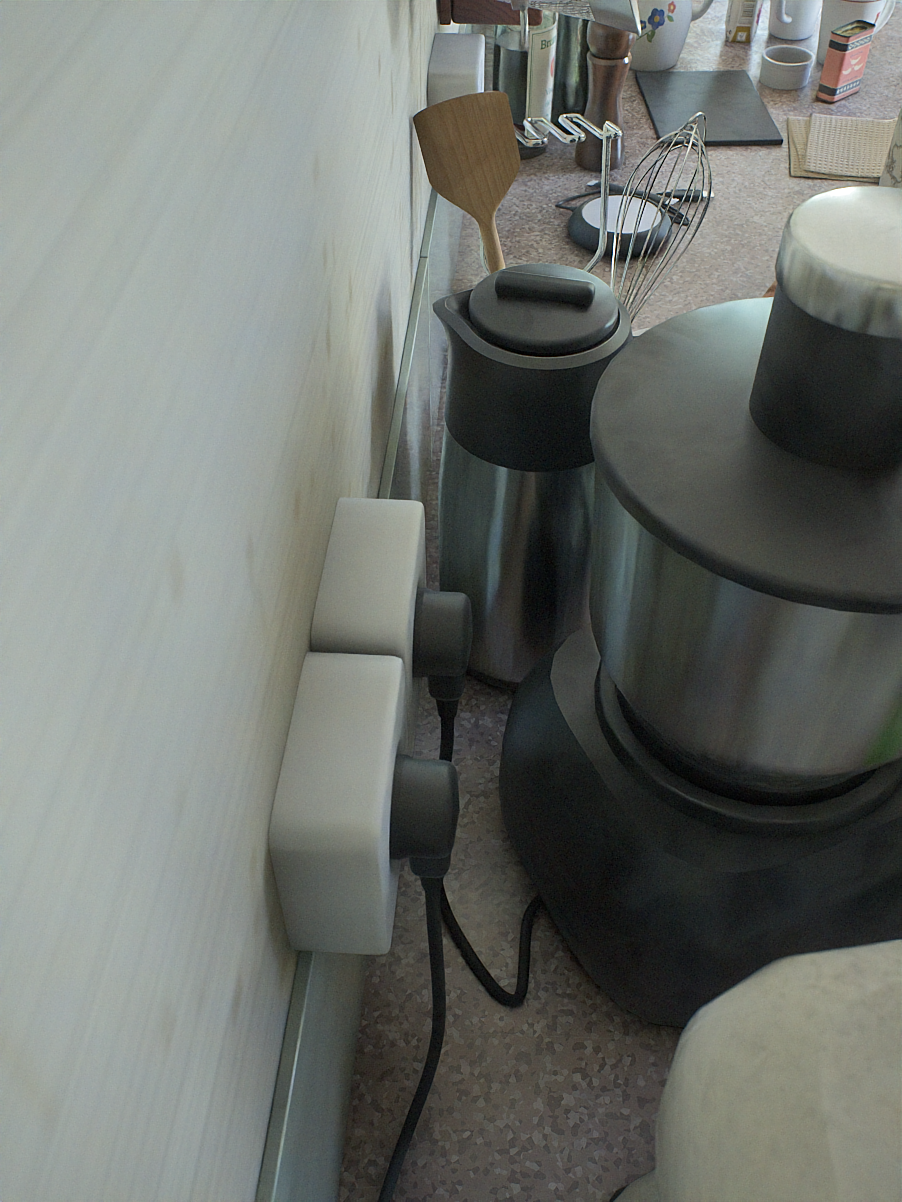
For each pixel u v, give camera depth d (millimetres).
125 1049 221
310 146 363
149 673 224
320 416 406
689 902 506
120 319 198
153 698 227
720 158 1268
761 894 505
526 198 1203
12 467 158
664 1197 246
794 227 385
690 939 513
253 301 296
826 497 405
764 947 520
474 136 681
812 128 1304
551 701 571
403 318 680
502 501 619
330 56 391
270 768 348
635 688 481
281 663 357
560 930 600
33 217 161
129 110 198
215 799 282
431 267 797
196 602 255
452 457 631
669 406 445
